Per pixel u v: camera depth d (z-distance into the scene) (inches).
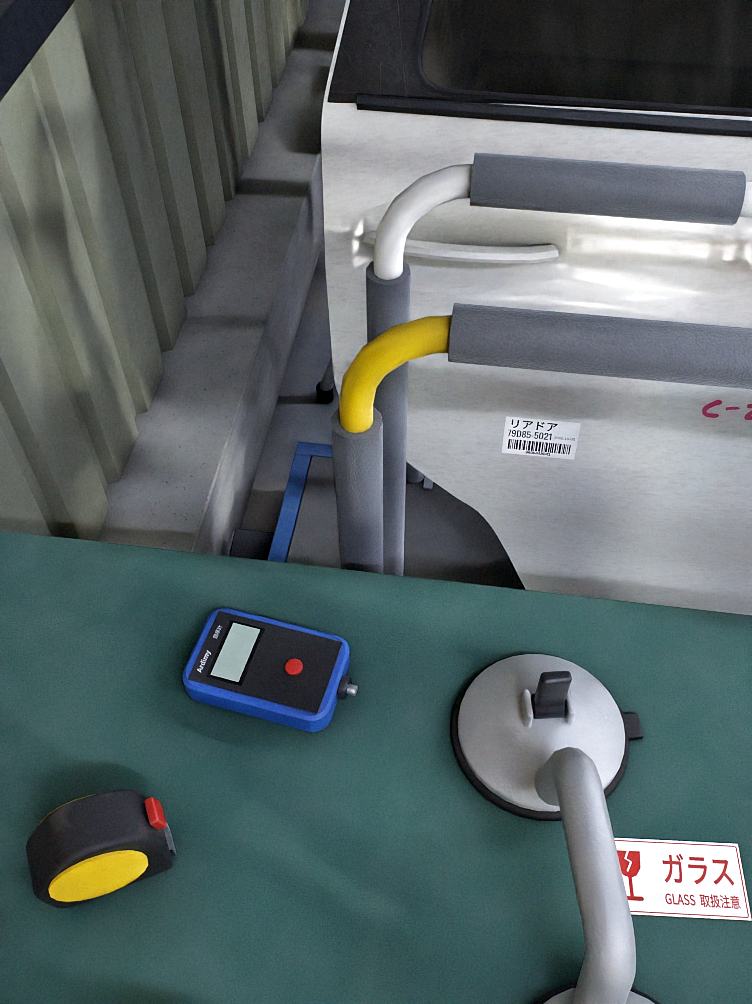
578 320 25.26
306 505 61.65
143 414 62.03
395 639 26.71
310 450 64.64
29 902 22.40
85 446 52.76
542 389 44.03
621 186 29.56
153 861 21.99
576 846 19.60
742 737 24.81
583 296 40.94
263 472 69.68
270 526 66.60
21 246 44.48
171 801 23.88
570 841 19.79
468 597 27.56
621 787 24.01
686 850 22.99
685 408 43.52
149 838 21.18
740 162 37.65
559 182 29.74
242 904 22.33
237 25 73.03
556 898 22.36
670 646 26.50
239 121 77.60
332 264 42.06
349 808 23.73
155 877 22.73
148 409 62.29
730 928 21.91
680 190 29.39
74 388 51.89
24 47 37.78
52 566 28.35
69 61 45.98
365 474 30.44
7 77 36.75
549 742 23.35
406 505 61.58
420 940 21.81
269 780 24.20
